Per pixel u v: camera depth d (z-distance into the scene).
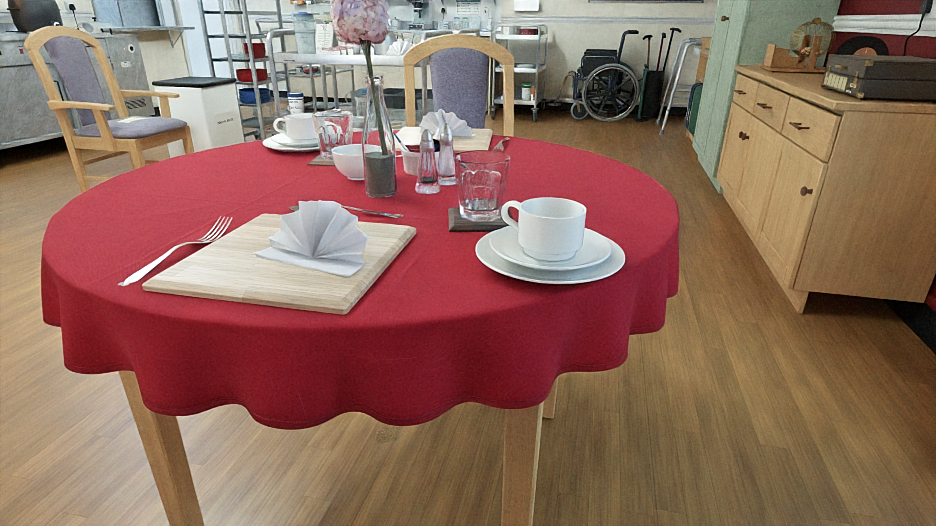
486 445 1.453
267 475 1.351
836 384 1.710
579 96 6.458
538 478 1.350
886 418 1.565
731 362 1.814
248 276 0.626
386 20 0.857
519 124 5.830
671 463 1.400
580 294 0.632
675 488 1.325
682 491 1.317
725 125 3.404
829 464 1.401
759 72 2.764
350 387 0.592
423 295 0.612
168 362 0.579
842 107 1.799
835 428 1.525
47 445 1.439
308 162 1.143
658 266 0.744
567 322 0.636
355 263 0.654
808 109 2.073
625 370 1.768
